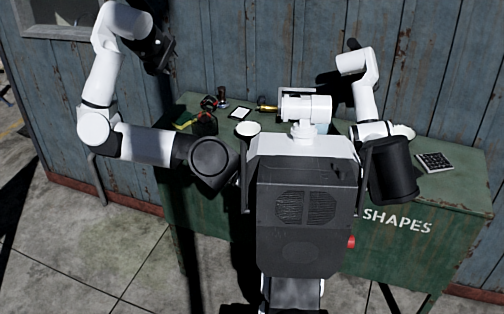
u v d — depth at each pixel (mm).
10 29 2058
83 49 1948
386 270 1560
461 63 1308
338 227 780
